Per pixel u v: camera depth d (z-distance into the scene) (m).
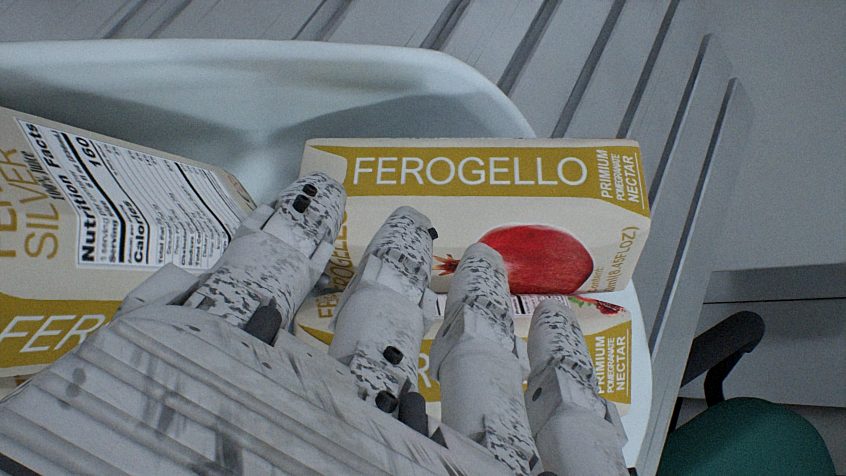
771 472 0.751
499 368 0.112
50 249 0.115
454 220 0.200
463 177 0.204
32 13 0.200
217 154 0.222
